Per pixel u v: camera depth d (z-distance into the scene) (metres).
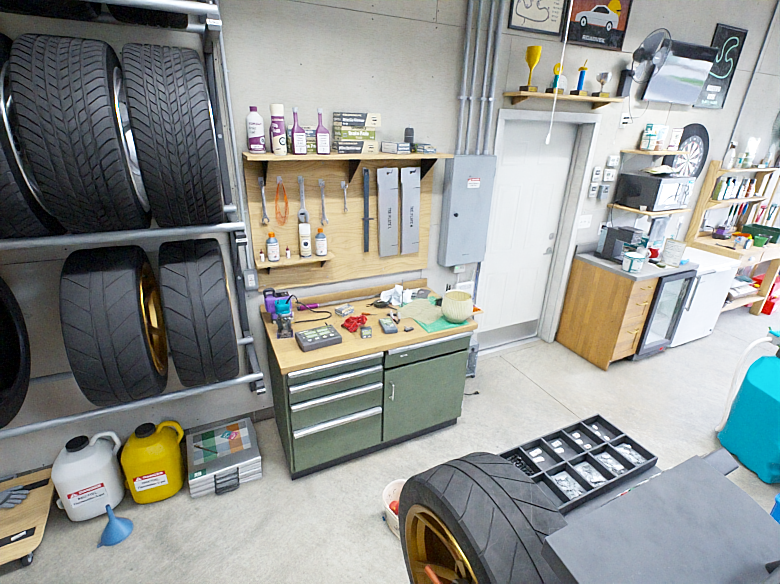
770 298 4.617
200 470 2.198
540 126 3.065
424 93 2.424
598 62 2.918
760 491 2.364
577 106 2.984
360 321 2.325
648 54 2.869
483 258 2.993
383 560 1.926
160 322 2.071
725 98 3.697
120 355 1.514
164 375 1.878
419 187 2.588
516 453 1.459
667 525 0.621
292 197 2.285
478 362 3.546
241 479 2.288
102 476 2.032
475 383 3.259
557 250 3.619
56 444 2.238
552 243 3.612
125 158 1.351
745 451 2.531
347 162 2.350
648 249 3.596
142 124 1.290
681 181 3.259
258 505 2.178
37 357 2.039
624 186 3.427
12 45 1.212
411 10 2.213
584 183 3.293
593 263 3.420
